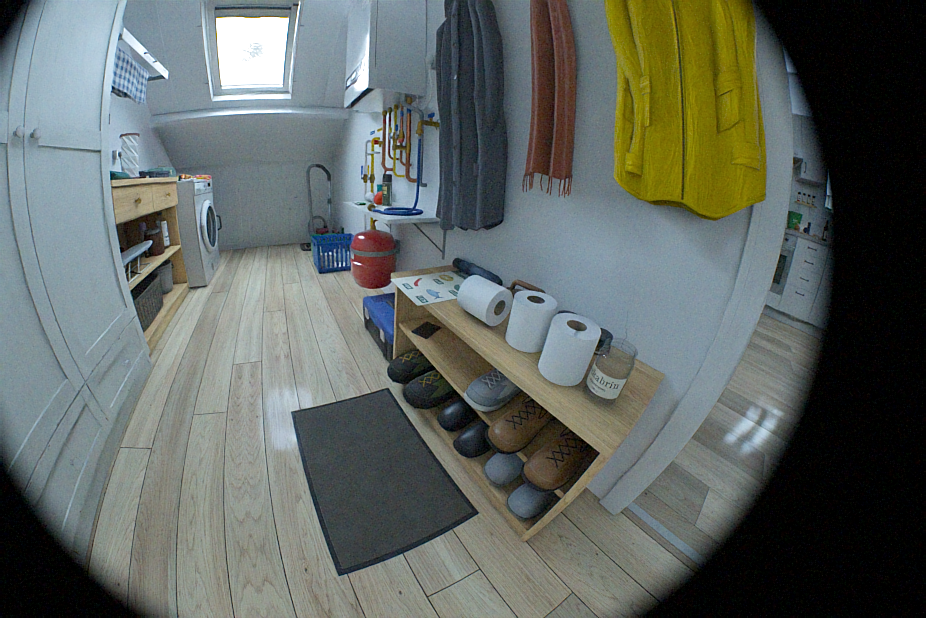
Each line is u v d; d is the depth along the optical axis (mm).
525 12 571
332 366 1131
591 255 559
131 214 927
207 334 1257
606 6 313
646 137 340
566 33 435
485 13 601
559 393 388
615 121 407
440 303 752
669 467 429
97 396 473
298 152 2834
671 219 364
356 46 1145
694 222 318
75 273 494
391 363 997
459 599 271
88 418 399
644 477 337
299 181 3036
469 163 818
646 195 361
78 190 509
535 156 601
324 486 578
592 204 542
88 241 573
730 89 163
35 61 193
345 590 299
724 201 229
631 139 379
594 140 506
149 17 968
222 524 399
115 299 716
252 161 2731
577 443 389
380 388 1011
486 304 596
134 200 953
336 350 1249
